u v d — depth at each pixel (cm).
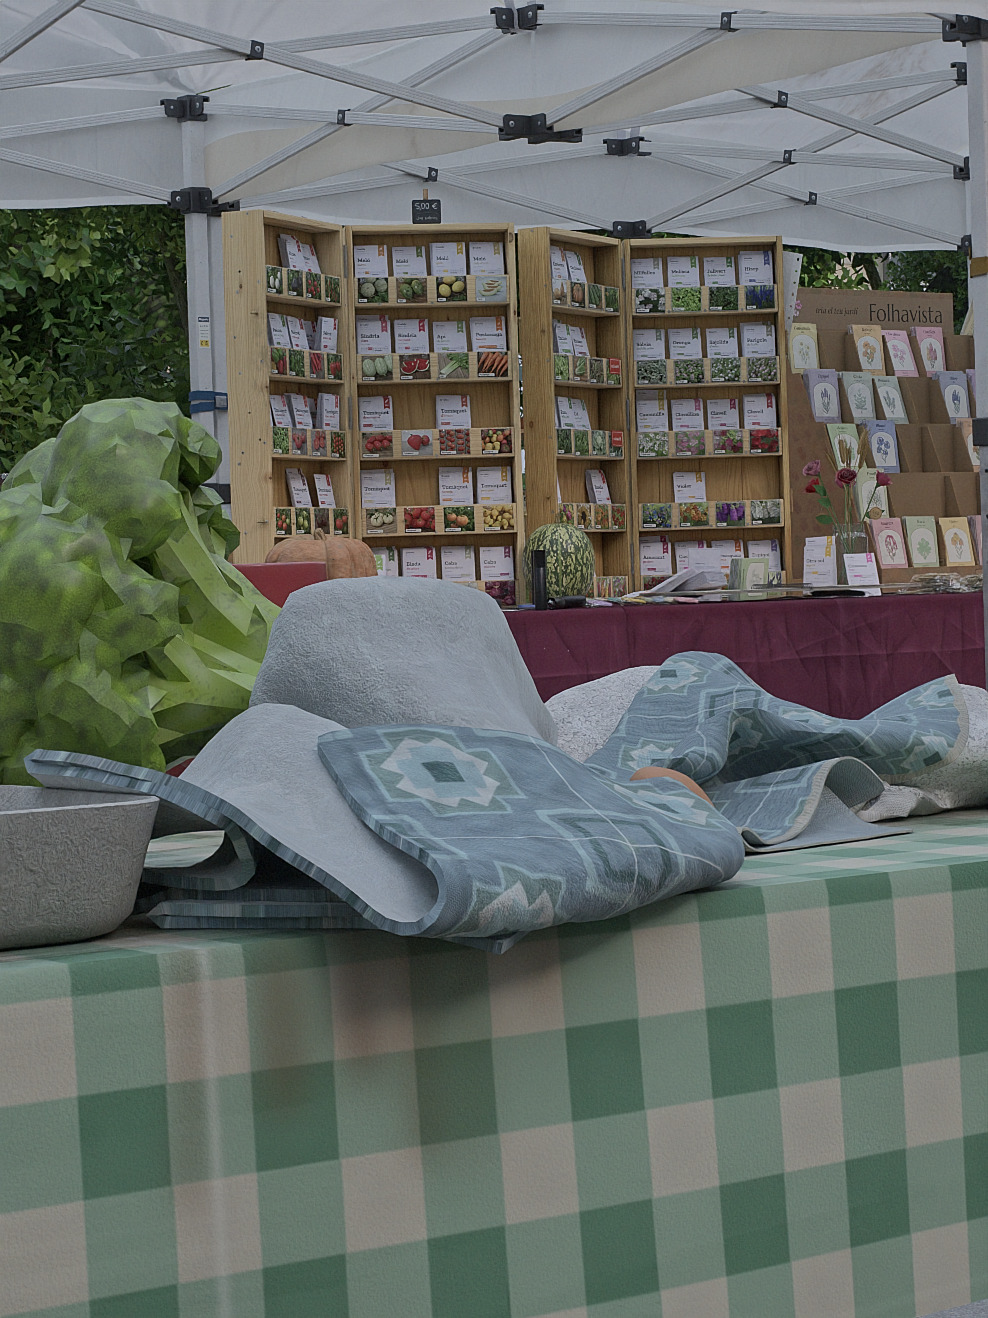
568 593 652.5
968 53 606.9
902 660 663.8
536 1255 80.8
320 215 881.3
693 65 683.1
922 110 985.3
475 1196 79.8
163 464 89.1
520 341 666.2
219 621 92.0
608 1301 82.0
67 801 82.6
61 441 90.3
